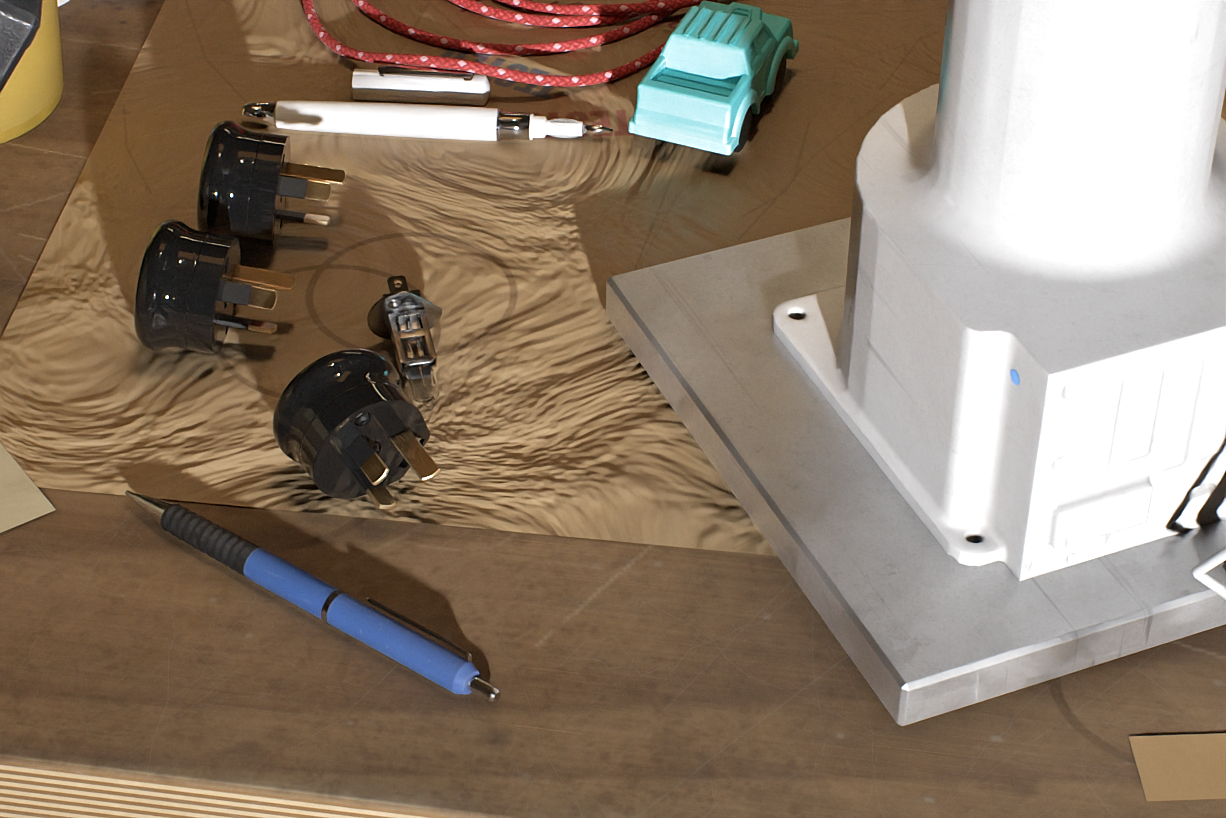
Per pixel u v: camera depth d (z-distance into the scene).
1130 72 0.736
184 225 0.876
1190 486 0.788
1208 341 0.753
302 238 0.937
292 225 0.943
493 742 0.756
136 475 0.840
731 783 0.745
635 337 0.881
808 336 0.861
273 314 0.904
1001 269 0.772
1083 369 0.738
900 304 0.786
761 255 0.903
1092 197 0.762
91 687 0.771
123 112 0.996
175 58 1.025
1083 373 0.739
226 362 0.884
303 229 0.941
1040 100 0.747
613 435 0.858
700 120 0.961
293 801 0.741
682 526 0.825
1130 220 0.768
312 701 0.767
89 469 0.842
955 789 0.744
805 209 0.954
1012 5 0.736
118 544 0.817
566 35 1.041
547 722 0.762
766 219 0.949
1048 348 0.744
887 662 0.757
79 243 0.933
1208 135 0.769
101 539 0.819
